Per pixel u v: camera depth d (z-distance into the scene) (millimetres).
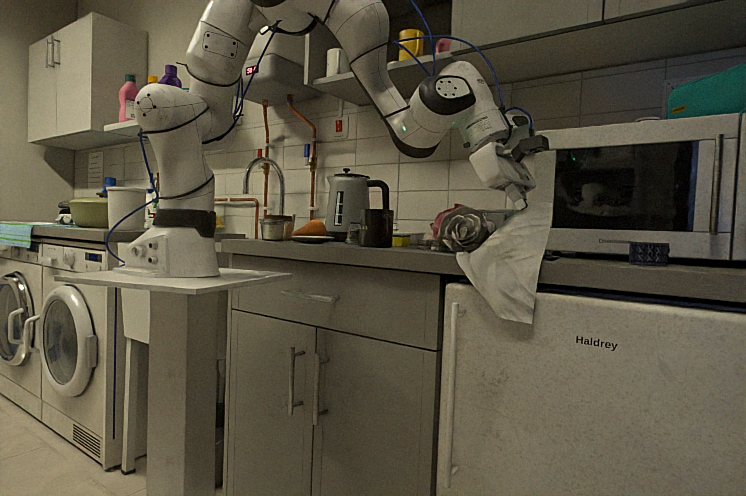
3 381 2358
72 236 1793
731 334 629
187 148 924
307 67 1516
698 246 816
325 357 1109
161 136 894
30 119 2932
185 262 940
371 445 1031
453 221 934
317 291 1122
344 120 1799
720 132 796
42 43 2807
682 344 661
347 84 1510
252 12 927
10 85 2924
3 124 2906
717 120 799
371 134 1731
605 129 901
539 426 780
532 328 786
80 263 1804
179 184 938
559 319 760
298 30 987
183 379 949
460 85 849
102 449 1723
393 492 997
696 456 653
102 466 1708
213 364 1029
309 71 1520
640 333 692
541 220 833
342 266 1075
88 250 1762
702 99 920
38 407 2087
